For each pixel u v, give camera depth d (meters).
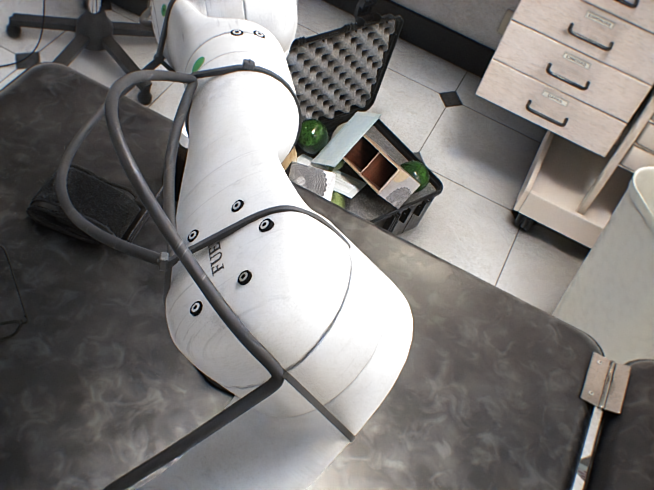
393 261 1.228
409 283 1.208
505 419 1.104
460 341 1.164
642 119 2.063
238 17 0.640
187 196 0.464
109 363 1.019
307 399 0.395
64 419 0.963
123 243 0.441
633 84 2.040
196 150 0.492
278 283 0.380
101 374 1.007
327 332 0.395
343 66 2.127
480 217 2.398
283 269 0.382
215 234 0.409
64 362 1.006
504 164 2.564
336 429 0.422
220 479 0.429
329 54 2.063
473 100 2.722
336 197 2.075
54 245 1.105
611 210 2.392
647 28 1.946
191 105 0.552
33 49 2.399
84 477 0.927
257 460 0.430
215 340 0.385
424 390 1.100
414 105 2.638
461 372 1.132
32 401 0.967
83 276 1.086
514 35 2.085
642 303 1.832
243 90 0.521
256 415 0.450
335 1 2.849
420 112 2.624
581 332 1.235
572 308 2.068
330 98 2.175
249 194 0.422
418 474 1.024
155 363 1.033
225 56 0.557
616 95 2.073
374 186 2.060
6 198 1.135
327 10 2.841
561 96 2.133
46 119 1.241
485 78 2.187
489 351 1.165
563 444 1.107
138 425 0.979
